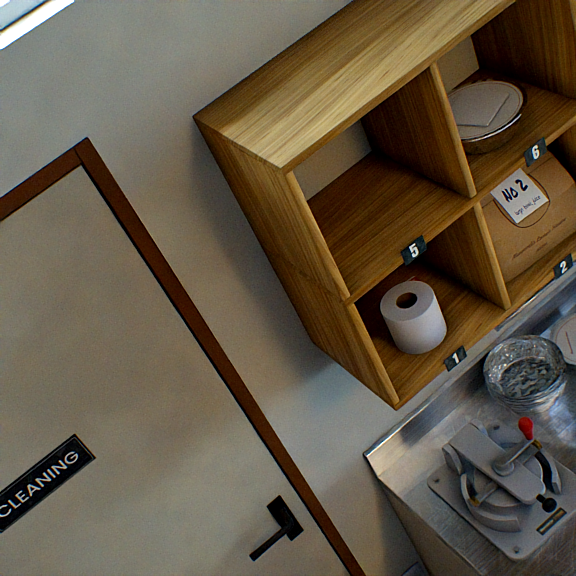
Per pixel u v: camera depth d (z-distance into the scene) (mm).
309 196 1763
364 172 1755
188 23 1479
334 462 2136
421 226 1582
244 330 1817
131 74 1463
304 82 1485
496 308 1782
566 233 1830
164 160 1560
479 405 2251
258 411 1924
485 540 1993
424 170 1660
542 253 1819
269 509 2077
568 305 2345
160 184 1576
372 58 1457
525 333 2296
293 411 1990
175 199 1604
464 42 1810
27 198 1450
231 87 1570
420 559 2504
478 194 1587
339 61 1490
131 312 1654
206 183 1625
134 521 1874
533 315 2282
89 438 1723
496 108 1642
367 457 2165
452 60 1813
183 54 1497
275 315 1844
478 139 1606
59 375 1628
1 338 1536
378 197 1684
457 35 1411
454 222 1699
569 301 2340
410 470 2194
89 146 1469
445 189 1628
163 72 1491
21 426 1630
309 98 1444
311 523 2185
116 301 1627
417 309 1721
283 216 1487
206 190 1631
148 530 1906
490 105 1656
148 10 1433
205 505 1966
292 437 2023
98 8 1390
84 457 1732
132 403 1743
